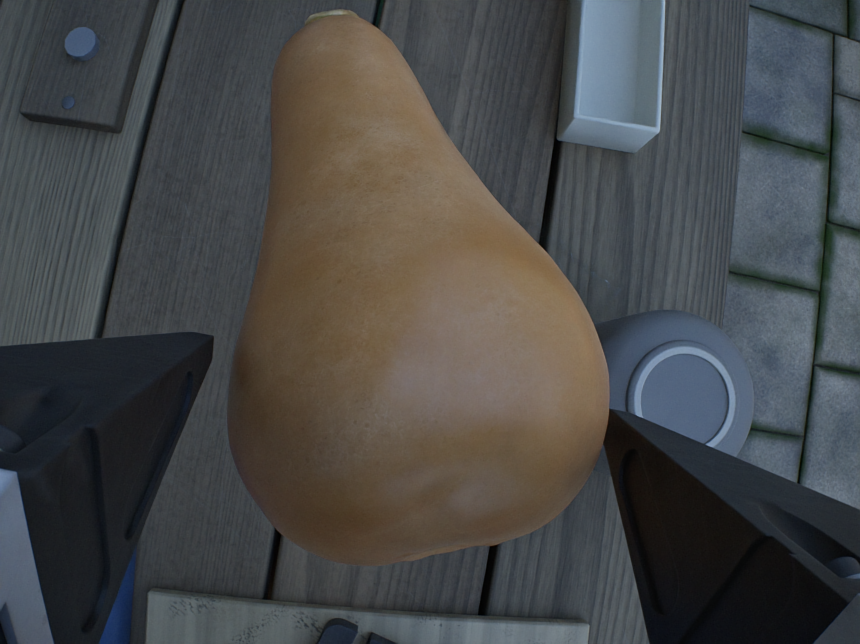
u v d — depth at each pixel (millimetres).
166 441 93
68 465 57
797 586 62
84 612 67
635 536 99
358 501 86
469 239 96
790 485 91
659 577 90
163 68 366
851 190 1253
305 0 366
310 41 127
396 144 109
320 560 343
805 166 1248
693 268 371
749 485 87
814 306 1226
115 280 345
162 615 325
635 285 368
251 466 96
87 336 342
